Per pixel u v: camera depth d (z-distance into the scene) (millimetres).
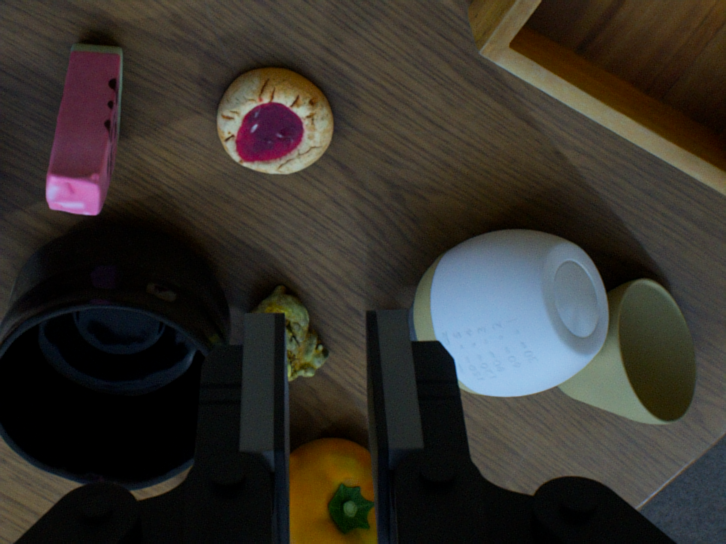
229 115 725
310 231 772
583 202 754
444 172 750
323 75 728
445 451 211
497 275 702
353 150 747
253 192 762
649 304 777
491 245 717
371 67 724
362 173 753
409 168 750
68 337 799
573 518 198
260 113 725
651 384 777
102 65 705
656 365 781
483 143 741
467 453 218
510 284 697
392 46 718
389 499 217
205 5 713
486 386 719
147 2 714
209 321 733
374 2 707
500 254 709
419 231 768
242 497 206
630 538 194
